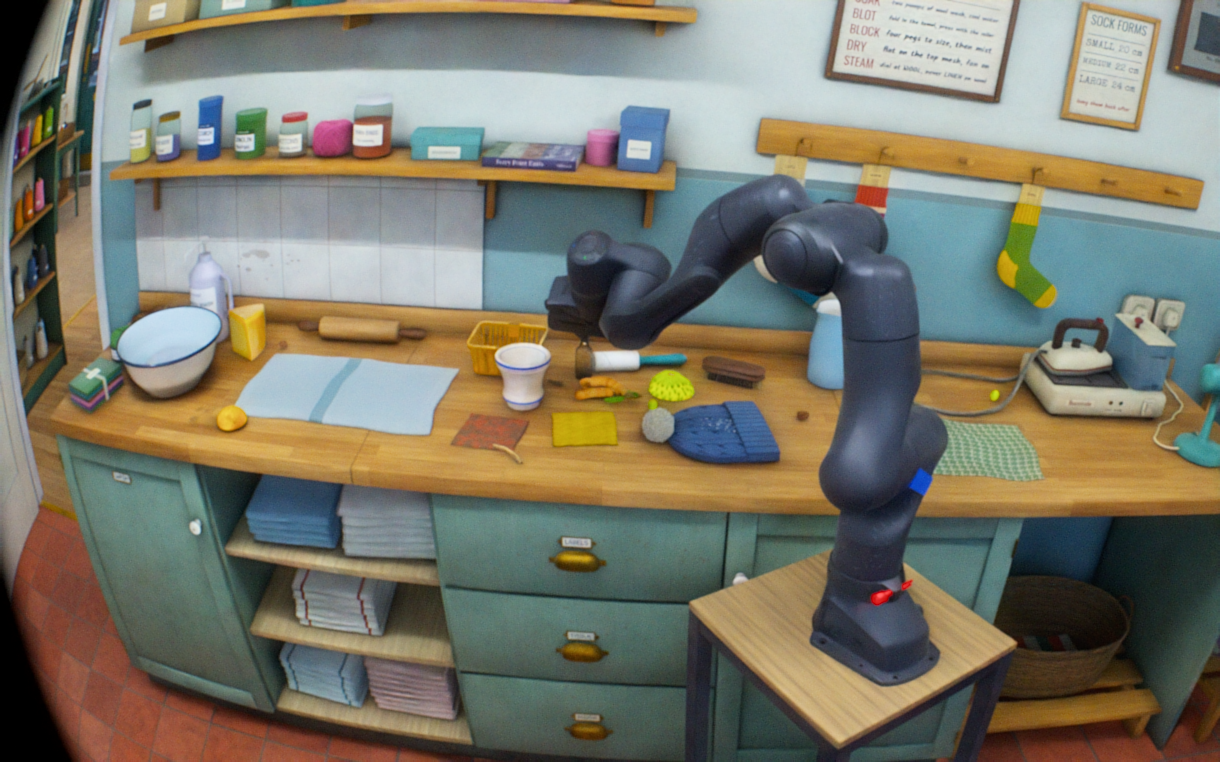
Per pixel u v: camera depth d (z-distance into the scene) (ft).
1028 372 7.570
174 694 5.247
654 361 6.717
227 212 5.743
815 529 5.695
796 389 6.883
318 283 6.242
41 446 6.949
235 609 4.985
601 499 5.222
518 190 6.437
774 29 6.398
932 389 7.297
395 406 5.478
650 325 4.687
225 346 5.629
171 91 5.135
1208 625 7.280
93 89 16.966
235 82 5.356
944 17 6.613
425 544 5.456
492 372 6.207
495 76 6.028
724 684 6.098
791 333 7.373
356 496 5.313
